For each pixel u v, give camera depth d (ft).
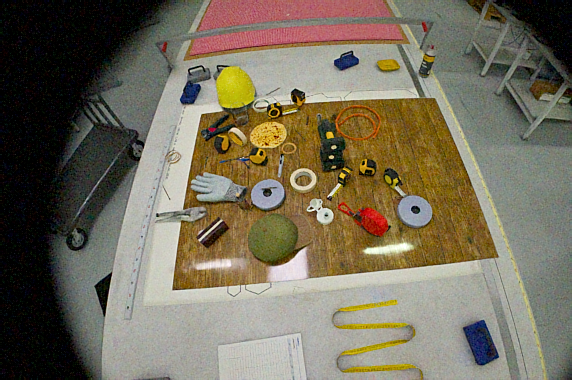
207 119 4.190
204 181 3.584
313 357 2.742
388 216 3.452
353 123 4.155
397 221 3.423
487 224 3.433
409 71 4.809
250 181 3.663
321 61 4.894
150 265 3.135
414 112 4.293
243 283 3.056
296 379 2.634
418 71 4.819
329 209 3.418
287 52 5.033
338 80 4.637
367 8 5.925
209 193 3.471
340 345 2.796
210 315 2.904
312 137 4.018
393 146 3.962
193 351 2.733
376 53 5.049
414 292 3.045
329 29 5.407
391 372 2.682
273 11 5.828
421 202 3.431
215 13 5.897
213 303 2.962
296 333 2.829
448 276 3.128
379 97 4.450
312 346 2.788
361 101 4.382
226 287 3.043
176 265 3.133
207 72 4.594
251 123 4.141
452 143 4.016
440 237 3.333
